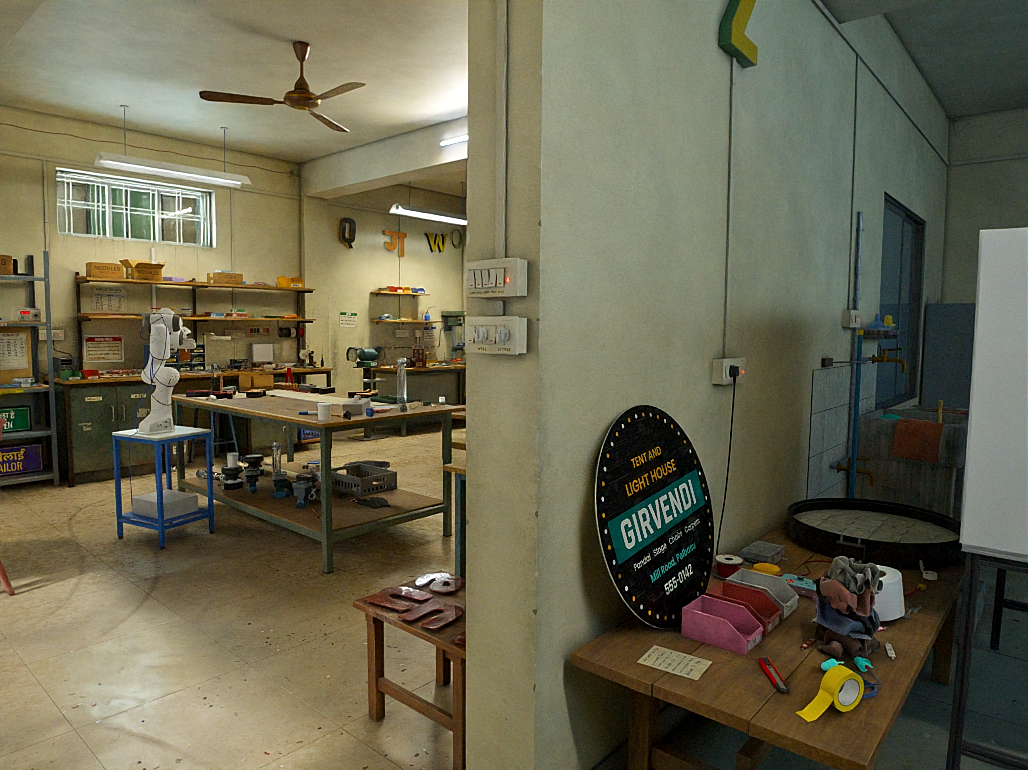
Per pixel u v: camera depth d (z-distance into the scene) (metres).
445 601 2.177
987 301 1.606
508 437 1.588
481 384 1.635
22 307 5.424
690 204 2.018
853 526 2.551
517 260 1.489
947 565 2.215
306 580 3.393
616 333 1.750
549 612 1.605
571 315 1.596
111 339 5.956
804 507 2.756
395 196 8.277
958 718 1.711
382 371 8.040
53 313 5.598
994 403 1.609
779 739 1.298
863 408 3.723
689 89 1.972
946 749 2.017
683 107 1.950
